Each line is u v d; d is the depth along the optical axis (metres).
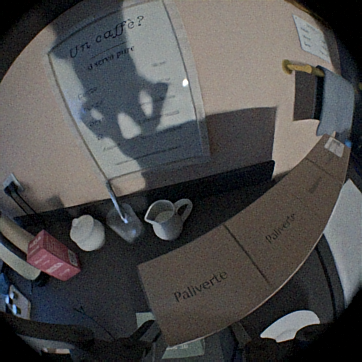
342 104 0.093
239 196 0.312
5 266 0.201
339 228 0.126
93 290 0.202
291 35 0.091
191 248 0.064
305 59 0.119
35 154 0.240
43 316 0.112
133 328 0.135
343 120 0.110
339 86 0.075
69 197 0.339
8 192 0.280
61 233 0.355
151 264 0.061
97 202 0.339
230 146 0.269
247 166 0.297
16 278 0.188
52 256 0.185
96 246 0.266
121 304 0.177
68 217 0.376
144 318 0.124
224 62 0.165
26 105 0.161
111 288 0.207
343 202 0.153
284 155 0.287
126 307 0.172
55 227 0.384
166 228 0.235
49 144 0.232
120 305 0.176
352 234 0.087
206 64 0.170
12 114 0.158
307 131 0.238
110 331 0.126
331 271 0.083
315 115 0.152
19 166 0.252
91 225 0.267
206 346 0.091
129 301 0.182
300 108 0.202
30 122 0.188
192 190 0.318
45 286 0.195
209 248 0.061
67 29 0.091
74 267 0.228
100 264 0.255
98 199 0.347
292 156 0.290
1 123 0.156
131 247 0.281
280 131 0.244
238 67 0.169
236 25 0.114
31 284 0.163
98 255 0.276
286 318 0.072
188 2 0.090
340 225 0.128
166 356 0.068
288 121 0.227
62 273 0.209
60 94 0.159
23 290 0.158
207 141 0.239
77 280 0.222
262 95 0.197
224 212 0.292
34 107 0.171
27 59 0.095
